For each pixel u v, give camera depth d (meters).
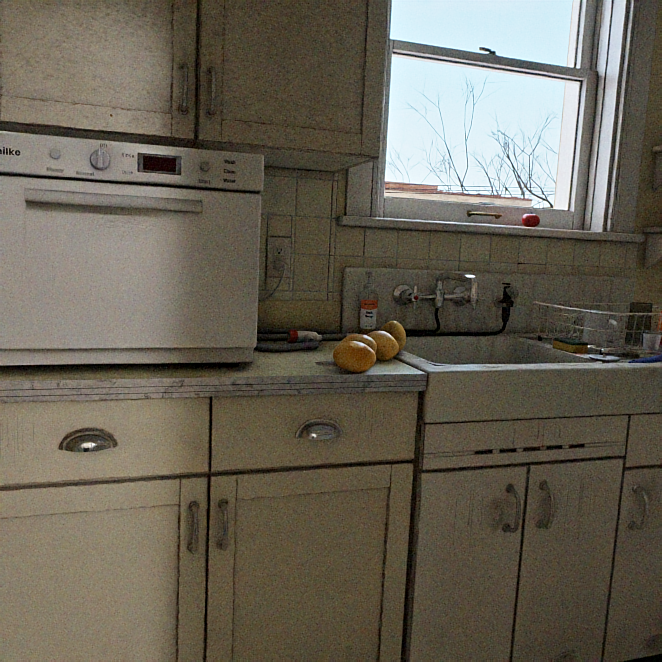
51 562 1.214
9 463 1.159
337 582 1.411
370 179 1.899
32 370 1.218
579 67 2.246
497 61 2.097
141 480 1.241
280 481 1.327
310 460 1.341
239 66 1.430
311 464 1.343
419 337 1.896
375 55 1.514
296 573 1.377
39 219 1.136
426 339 1.887
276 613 1.376
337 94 1.508
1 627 1.203
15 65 1.295
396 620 1.463
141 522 1.257
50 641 1.235
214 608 1.321
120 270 1.191
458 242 2.032
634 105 2.150
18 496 1.172
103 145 1.148
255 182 1.241
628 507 1.618
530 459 1.502
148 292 1.212
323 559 1.392
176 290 1.227
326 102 1.502
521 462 1.496
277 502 1.340
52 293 1.160
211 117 1.418
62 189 1.141
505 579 1.530
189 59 1.388
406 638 1.487
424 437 1.406
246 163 1.230
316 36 1.473
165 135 1.395
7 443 1.153
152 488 1.246
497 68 2.128
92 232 1.166
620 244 2.228
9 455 1.157
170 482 1.256
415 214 2.084
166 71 1.385
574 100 2.343
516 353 1.952
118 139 1.444
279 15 1.441
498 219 2.181
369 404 1.365
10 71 1.294
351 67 1.509
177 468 1.256
